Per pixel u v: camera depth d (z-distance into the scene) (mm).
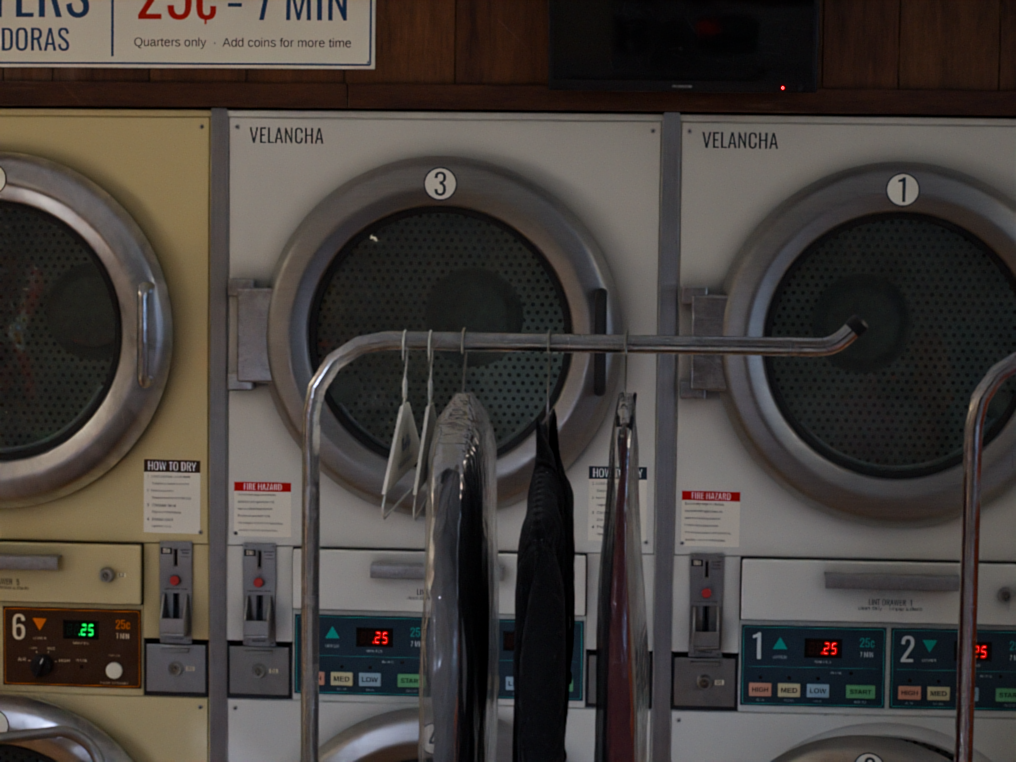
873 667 4232
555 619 2529
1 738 4026
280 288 4207
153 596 4313
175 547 4299
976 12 4138
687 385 4184
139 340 4172
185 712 4325
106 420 4241
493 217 4183
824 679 4240
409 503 4221
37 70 4255
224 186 4244
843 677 4237
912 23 4147
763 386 4164
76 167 4263
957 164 4159
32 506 4315
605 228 4208
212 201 4247
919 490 4156
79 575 4302
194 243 4259
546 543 2538
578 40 4094
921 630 4221
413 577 4227
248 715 4317
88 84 4240
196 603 4308
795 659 4240
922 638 4222
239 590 4301
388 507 4243
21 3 4246
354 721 4305
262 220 4248
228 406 4279
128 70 4245
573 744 4281
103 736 4313
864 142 4167
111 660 4324
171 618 4313
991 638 4214
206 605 4307
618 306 4194
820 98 4156
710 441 4224
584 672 4270
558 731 2535
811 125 4171
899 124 4164
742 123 4179
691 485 4232
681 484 4233
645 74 4100
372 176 4189
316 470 2771
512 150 4209
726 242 4196
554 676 2527
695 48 4084
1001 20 4136
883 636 4227
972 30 4141
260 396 4272
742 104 4165
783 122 4178
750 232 4192
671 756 4271
